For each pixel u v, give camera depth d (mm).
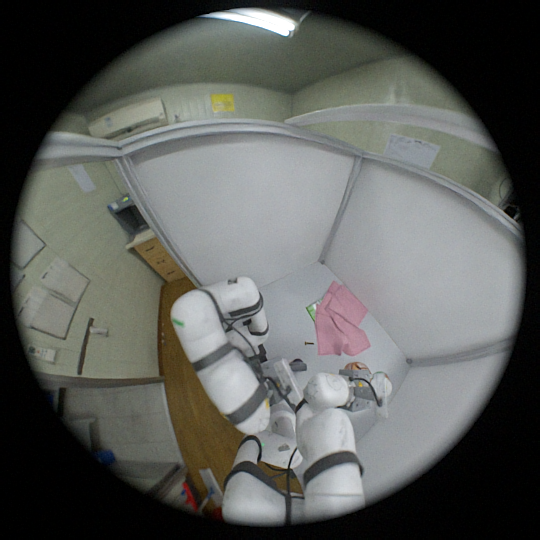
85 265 447
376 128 532
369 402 168
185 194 259
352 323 614
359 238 606
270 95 865
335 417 111
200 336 148
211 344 155
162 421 518
